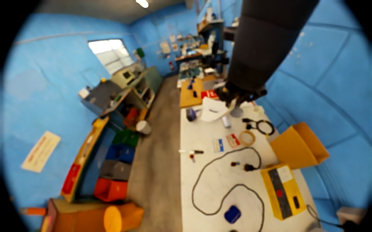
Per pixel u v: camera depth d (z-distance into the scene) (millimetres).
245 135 398
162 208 807
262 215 175
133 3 922
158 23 1996
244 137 393
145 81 2172
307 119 189
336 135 90
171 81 3361
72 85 686
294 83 214
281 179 200
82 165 614
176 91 2617
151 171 1167
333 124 99
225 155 363
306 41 108
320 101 131
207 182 307
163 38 2476
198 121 527
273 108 369
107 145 1263
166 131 1629
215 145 402
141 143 1569
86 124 922
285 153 236
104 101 1301
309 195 141
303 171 198
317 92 135
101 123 1069
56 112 489
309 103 172
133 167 1256
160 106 2259
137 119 1921
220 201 250
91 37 805
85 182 689
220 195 264
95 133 958
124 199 905
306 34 96
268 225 146
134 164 1291
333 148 96
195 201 268
